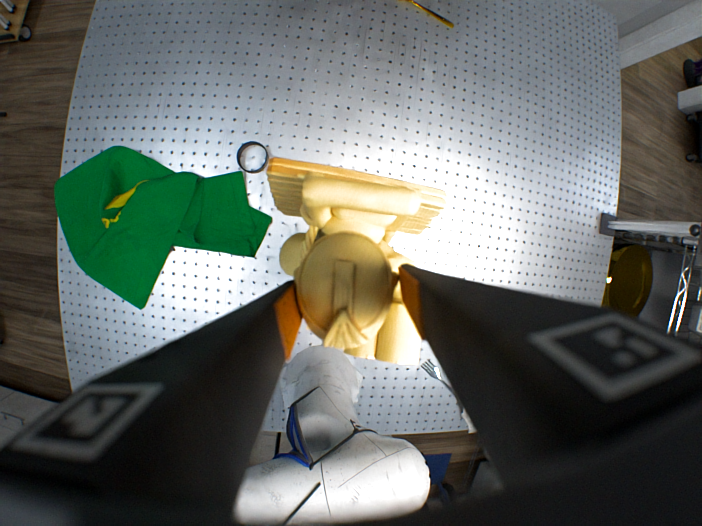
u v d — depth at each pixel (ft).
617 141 2.300
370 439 1.208
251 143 1.851
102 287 1.871
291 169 0.475
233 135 1.871
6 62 3.347
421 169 2.082
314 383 1.736
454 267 2.222
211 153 1.867
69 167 1.703
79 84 1.616
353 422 1.370
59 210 1.728
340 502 0.967
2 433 2.969
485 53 2.015
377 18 1.871
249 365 0.206
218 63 1.774
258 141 1.902
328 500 0.969
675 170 5.748
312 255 0.366
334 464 1.077
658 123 5.471
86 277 1.840
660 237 2.457
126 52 1.644
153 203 1.776
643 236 2.670
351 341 0.347
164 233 1.850
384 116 1.993
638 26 3.529
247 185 1.936
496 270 2.278
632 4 3.333
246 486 1.018
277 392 2.172
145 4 1.598
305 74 1.874
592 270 2.438
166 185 1.773
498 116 2.103
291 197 0.574
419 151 2.062
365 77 1.940
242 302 2.042
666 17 2.949
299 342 2.178
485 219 2.204
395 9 1.875
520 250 2.286
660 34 3.145
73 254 1.793
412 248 2.155
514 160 2.172
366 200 0.413
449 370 0.220
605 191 2.347
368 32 1.881
